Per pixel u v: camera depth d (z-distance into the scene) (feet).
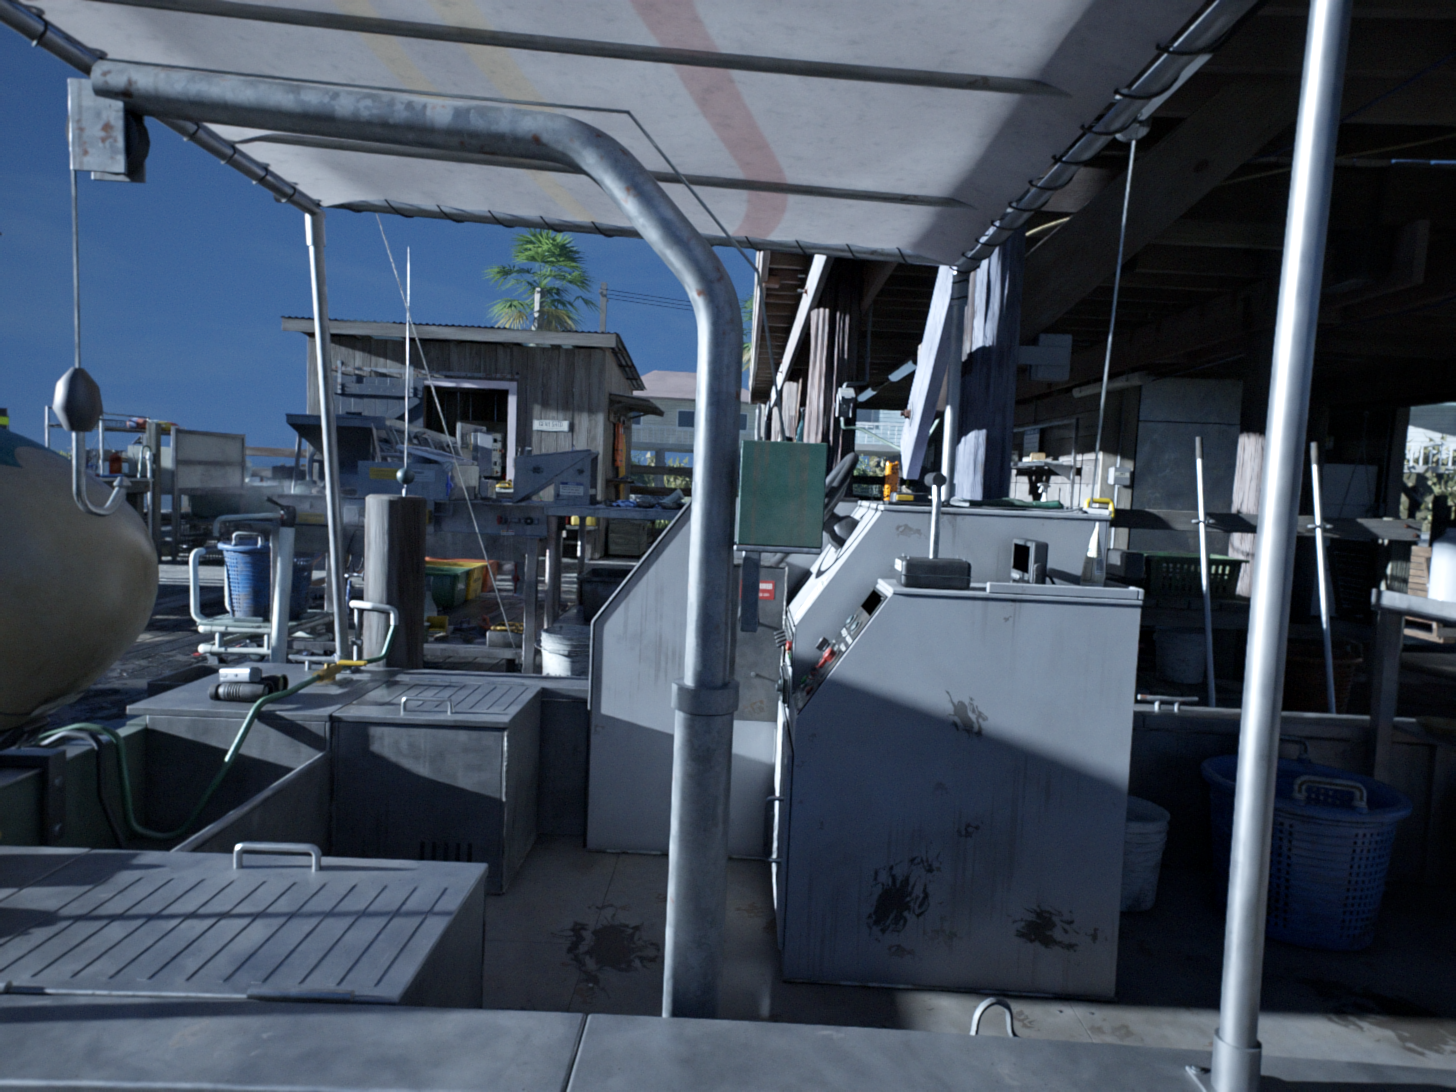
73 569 5.902
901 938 6.707
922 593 6.516
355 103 3.563
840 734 6.608
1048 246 10.494
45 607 5.823
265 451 47.292
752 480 3.569
